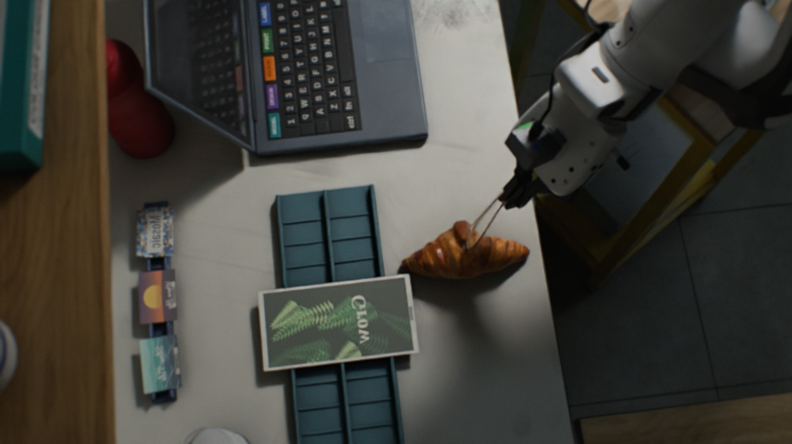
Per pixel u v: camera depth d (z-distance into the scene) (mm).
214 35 1172
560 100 1000
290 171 1224
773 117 926
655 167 1926
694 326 2078
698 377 2043
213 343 1153
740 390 2035
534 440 1120
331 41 1261
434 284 1178
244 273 1181
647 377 2042
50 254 669
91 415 634
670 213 2002
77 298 659
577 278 2110
